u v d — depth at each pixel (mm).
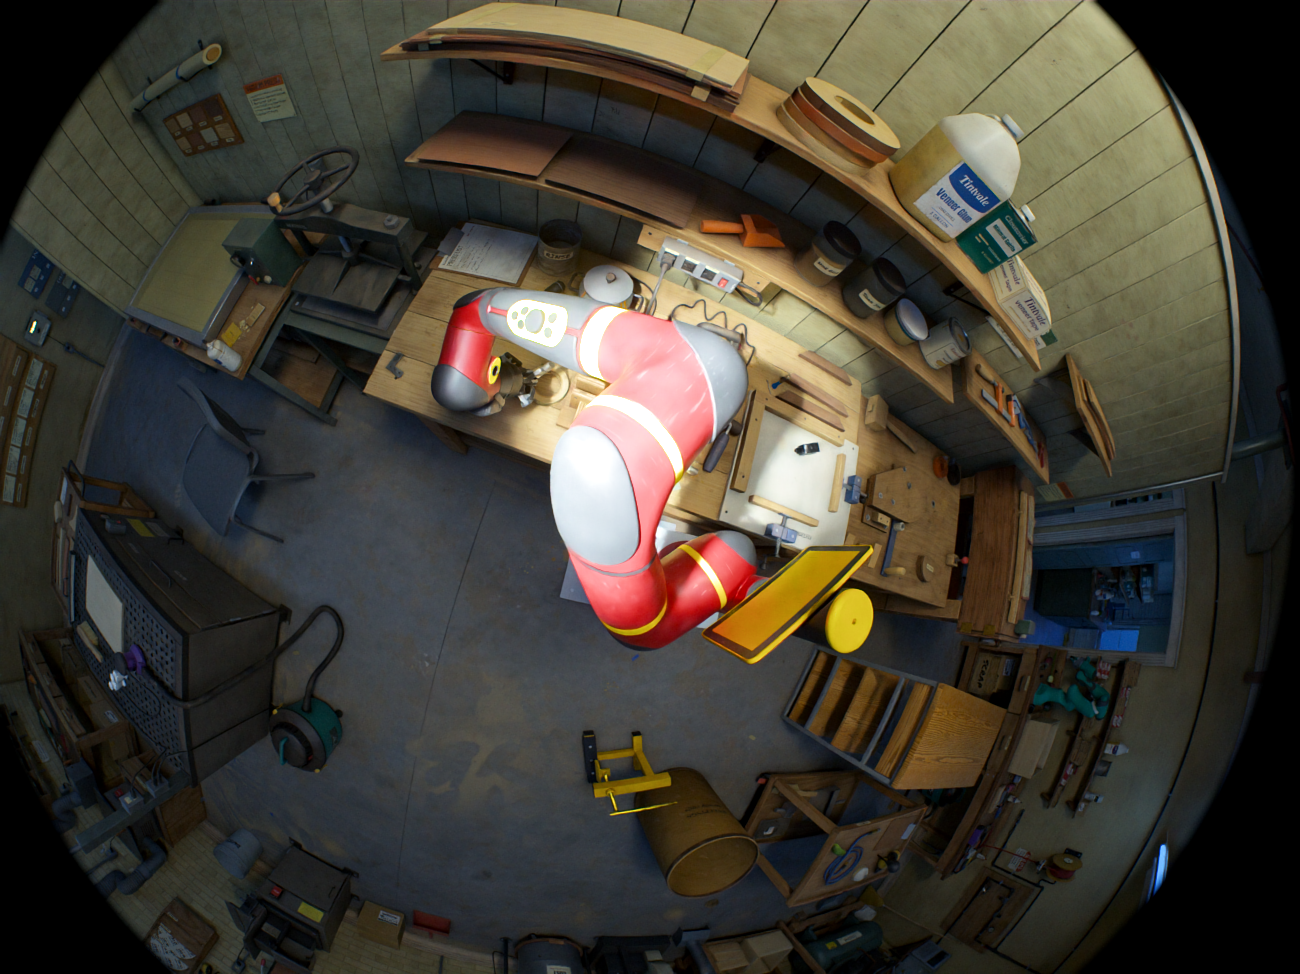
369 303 920
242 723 951
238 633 994
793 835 1674
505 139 617
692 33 383
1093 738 892
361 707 1474
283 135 605
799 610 458
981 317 736
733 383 335
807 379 1209
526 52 333
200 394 819
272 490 1526
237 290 836
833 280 757
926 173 364
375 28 324
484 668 1665
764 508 1078
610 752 1697
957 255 472
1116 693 870
